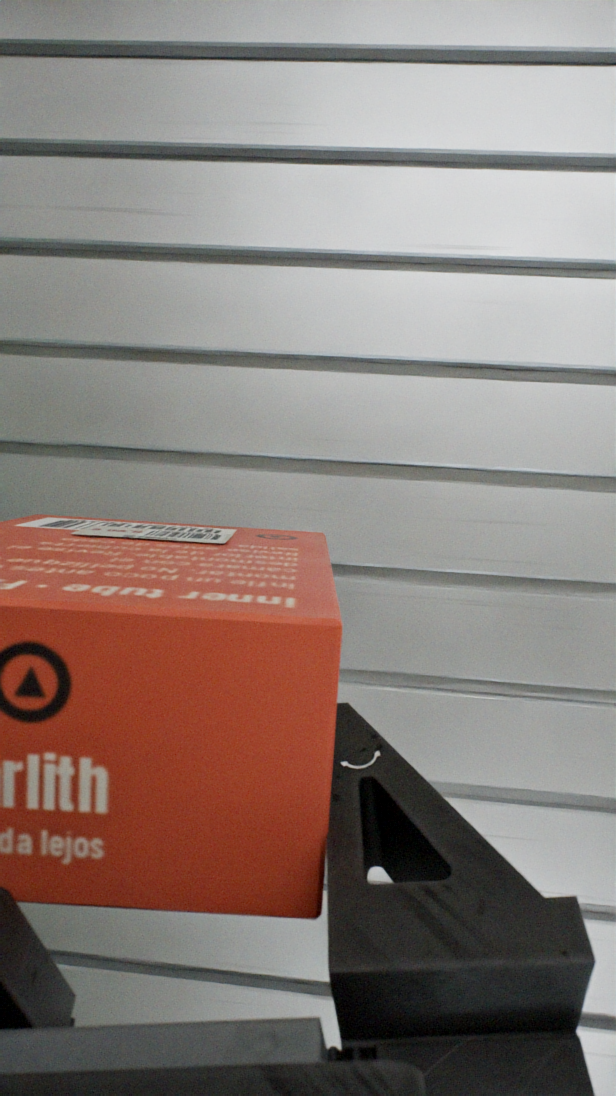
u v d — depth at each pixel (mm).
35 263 431
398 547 412
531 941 89
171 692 101
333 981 90
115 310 427
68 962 429
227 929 417
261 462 431
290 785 102
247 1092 58
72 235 429
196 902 105
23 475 430
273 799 103
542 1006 94
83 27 431
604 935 400
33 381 430
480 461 409
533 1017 96
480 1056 96
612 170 417
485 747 407
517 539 407
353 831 104
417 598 411
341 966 89
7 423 431
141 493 424
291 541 186
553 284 407
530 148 409
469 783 407
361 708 413
